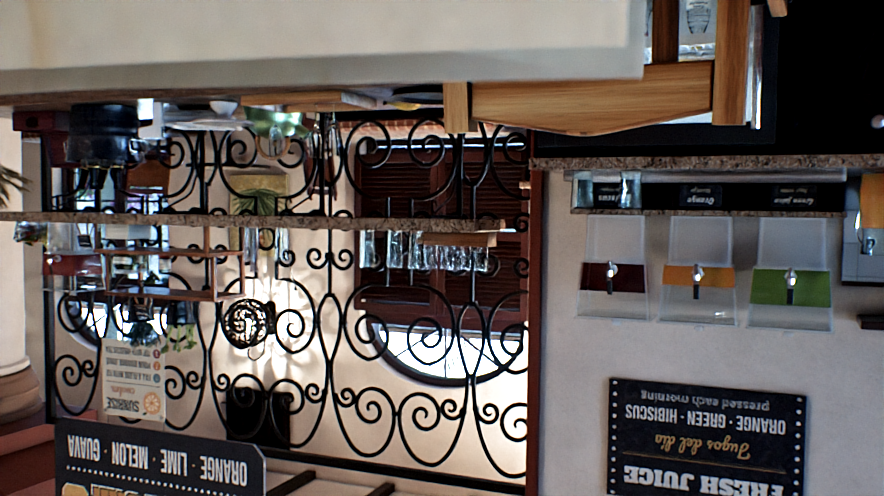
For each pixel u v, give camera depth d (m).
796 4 1.977
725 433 2.637
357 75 0.160
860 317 2.403
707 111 0.890
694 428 2.674
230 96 3.147
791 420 2.559
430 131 5.993
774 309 2.574
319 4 0.136
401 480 6.510
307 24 0.137
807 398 2.550
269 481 6.732
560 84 0.953
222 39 0.142
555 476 2.880
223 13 0.141
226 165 6.234
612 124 0.930
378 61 0.159
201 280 7.168
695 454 2.677
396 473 3.610
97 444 3.161
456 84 1.000
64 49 0.151
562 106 0.953
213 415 7.195
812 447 2.552
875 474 2.488
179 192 4.005
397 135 6.364
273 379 6.931
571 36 0.128
